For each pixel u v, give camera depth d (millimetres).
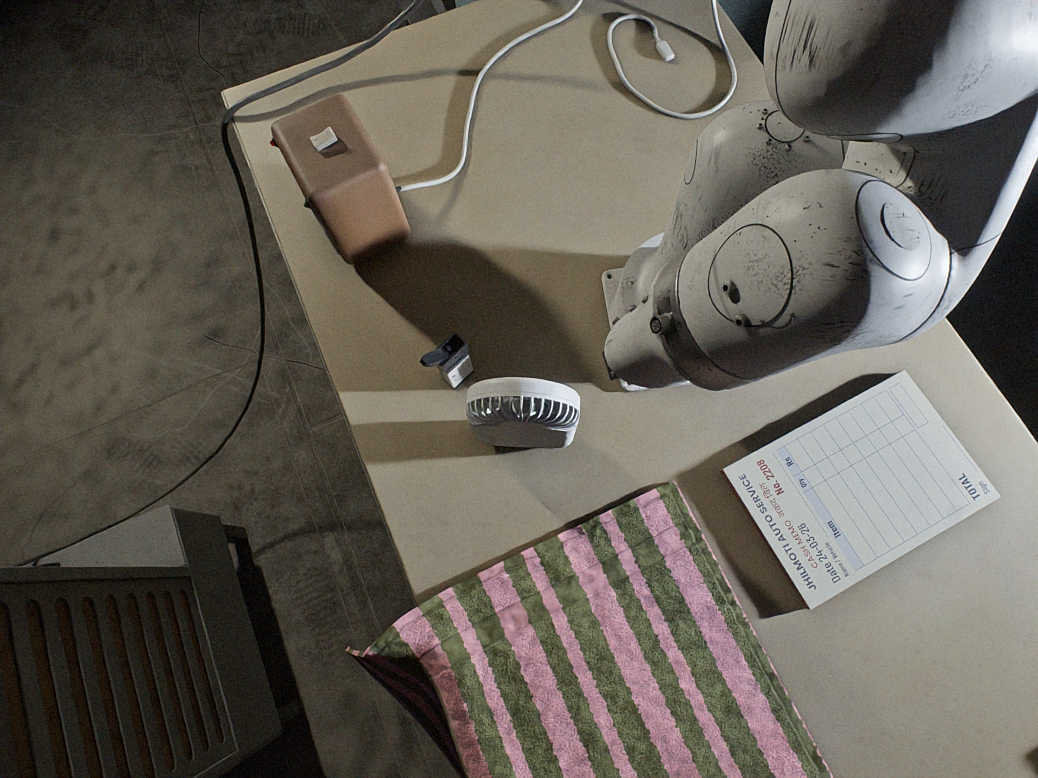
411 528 546
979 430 568
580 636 514
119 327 1582
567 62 702
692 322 284
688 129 672
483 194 650
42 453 1487
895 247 228
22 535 1427
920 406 565
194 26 1881
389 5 1900
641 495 549
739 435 569
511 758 487
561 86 691
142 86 1814
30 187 1712
